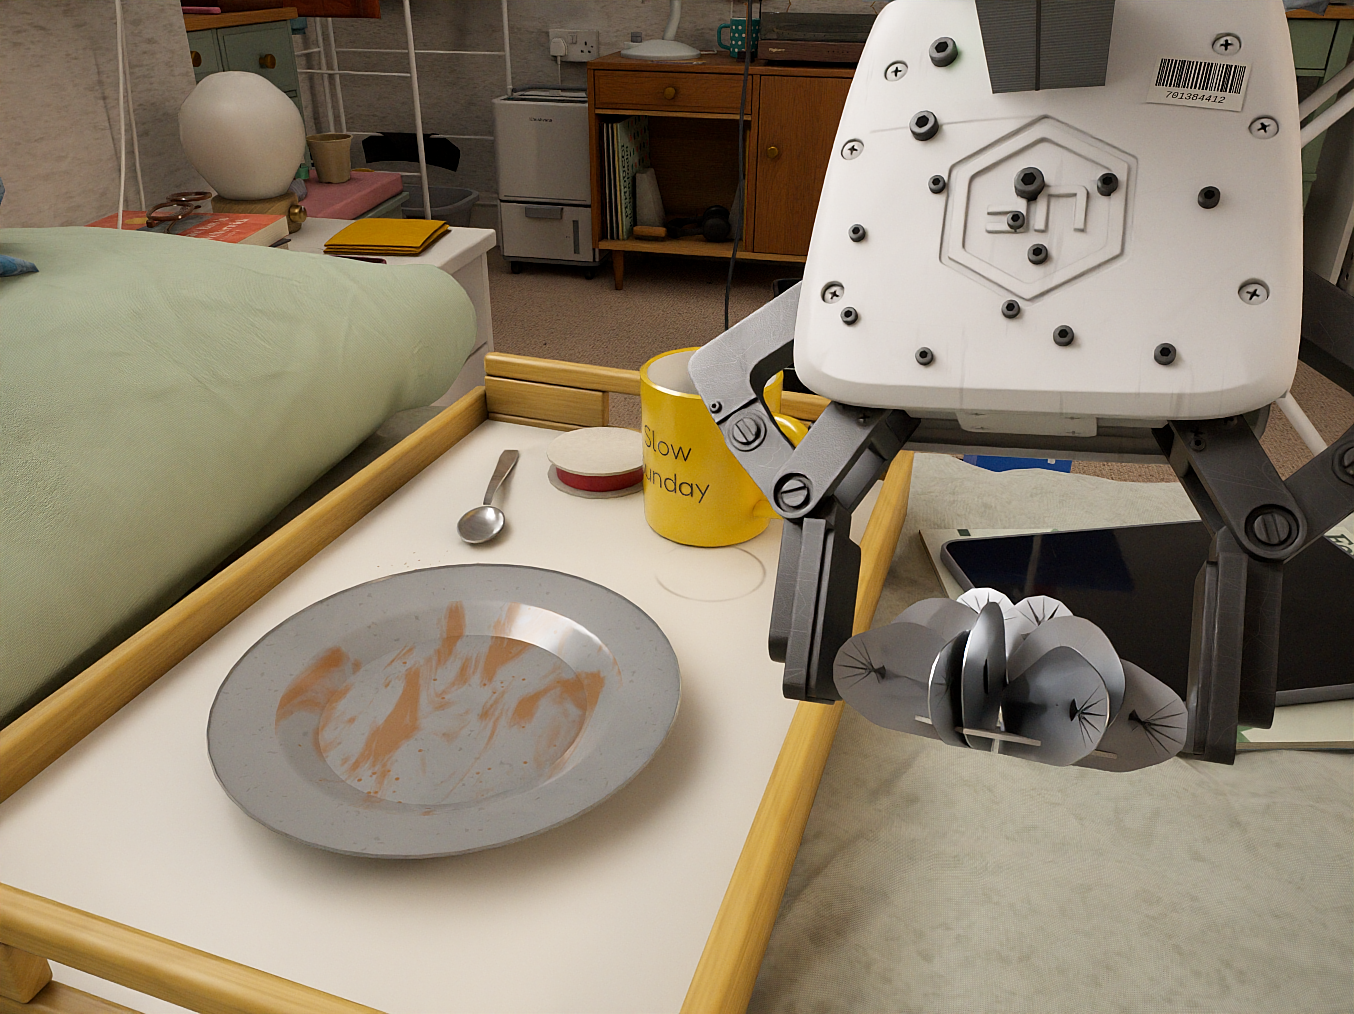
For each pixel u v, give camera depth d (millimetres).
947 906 432
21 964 340
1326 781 491
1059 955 408
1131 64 220
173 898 392
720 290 3108
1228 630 203
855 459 242
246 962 368
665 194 3304
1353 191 2561
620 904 392
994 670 232
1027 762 513
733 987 348
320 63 3234
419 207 3228
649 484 622
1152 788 489
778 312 261
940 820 477
